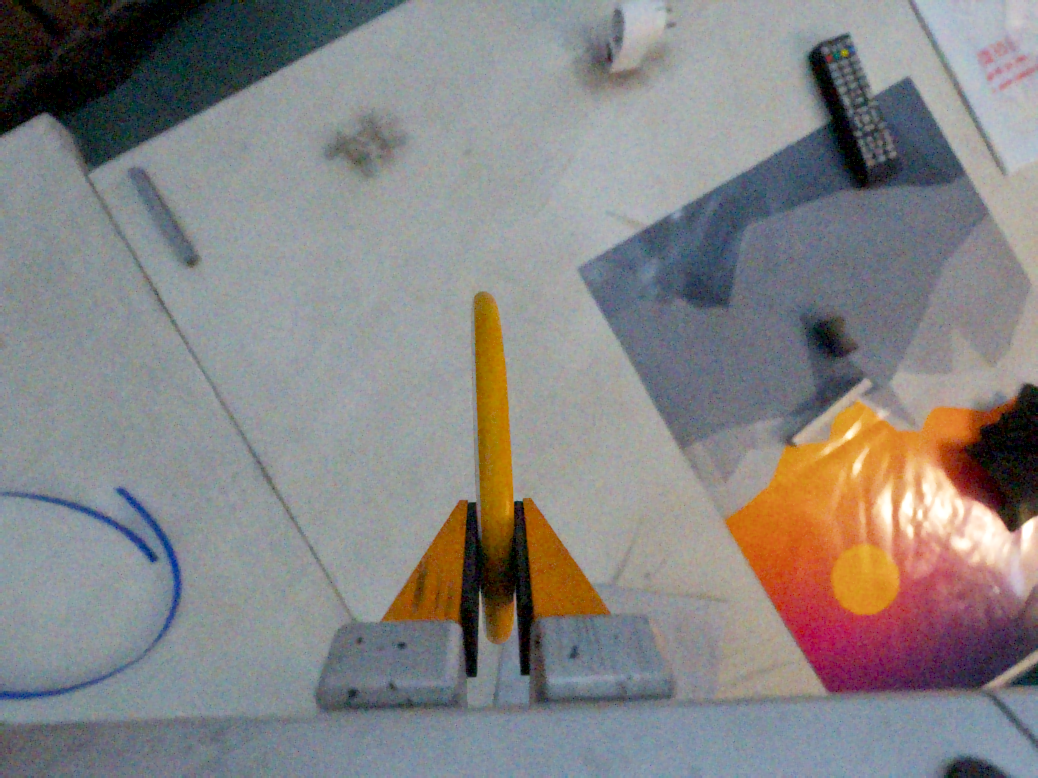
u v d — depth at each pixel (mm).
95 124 1263
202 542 561
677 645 578
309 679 564
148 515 555
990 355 619
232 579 562
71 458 555
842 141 609
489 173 590
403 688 59
